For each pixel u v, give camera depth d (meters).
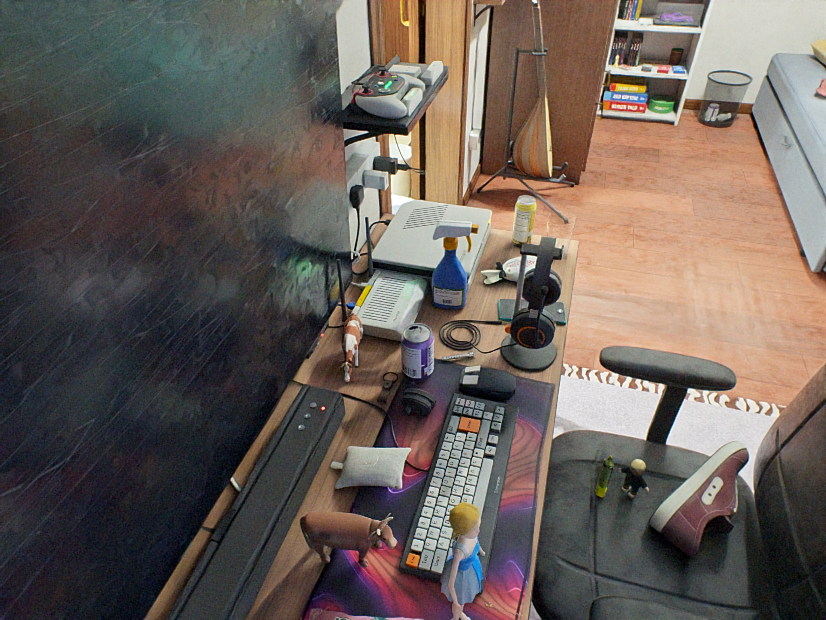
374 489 0.995
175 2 0.609
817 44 3.469
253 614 0.847
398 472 0.970
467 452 1.021
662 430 1.406
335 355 1.249
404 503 0.974
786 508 1.057
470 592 0.711
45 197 0.502
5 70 0.447
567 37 2.809
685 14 3.578
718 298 2.487
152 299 0.666
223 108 0.726
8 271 0.482
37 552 0.577
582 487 1.265
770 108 3.526
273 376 1.032
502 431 1.064
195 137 0.683
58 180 0.512
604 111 3.933
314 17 0.913
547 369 1.209
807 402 1.088
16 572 0.557
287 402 1.151
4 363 0.497
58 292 0.536
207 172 0.720
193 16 0.639
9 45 0.446
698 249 2.767
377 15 1.408
